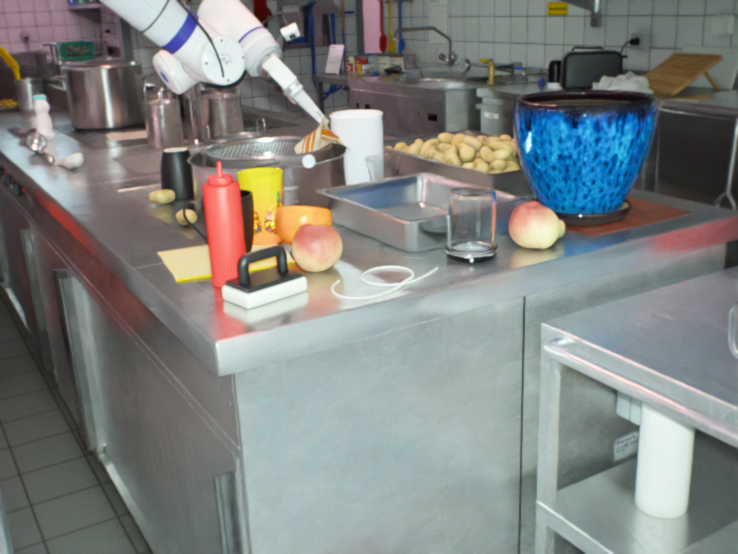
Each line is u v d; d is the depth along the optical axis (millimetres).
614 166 1457
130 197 1991
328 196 1566
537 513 1441
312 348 1152
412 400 1292
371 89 4800
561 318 1347
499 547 1483
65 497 2446
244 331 1108
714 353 1195
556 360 1342
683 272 1550
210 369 1110
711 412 1073
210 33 1700
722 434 1011
